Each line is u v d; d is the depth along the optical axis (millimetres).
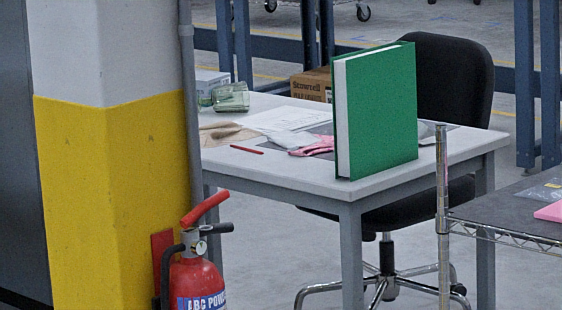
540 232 3044
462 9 10355
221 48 7286
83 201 2446
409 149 3571
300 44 7812
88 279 2487
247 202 5962
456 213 3208
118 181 2394
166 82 2441
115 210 2399
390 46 3536
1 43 4591
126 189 2409
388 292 4530
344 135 3421
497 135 3784
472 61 4374
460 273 4993
